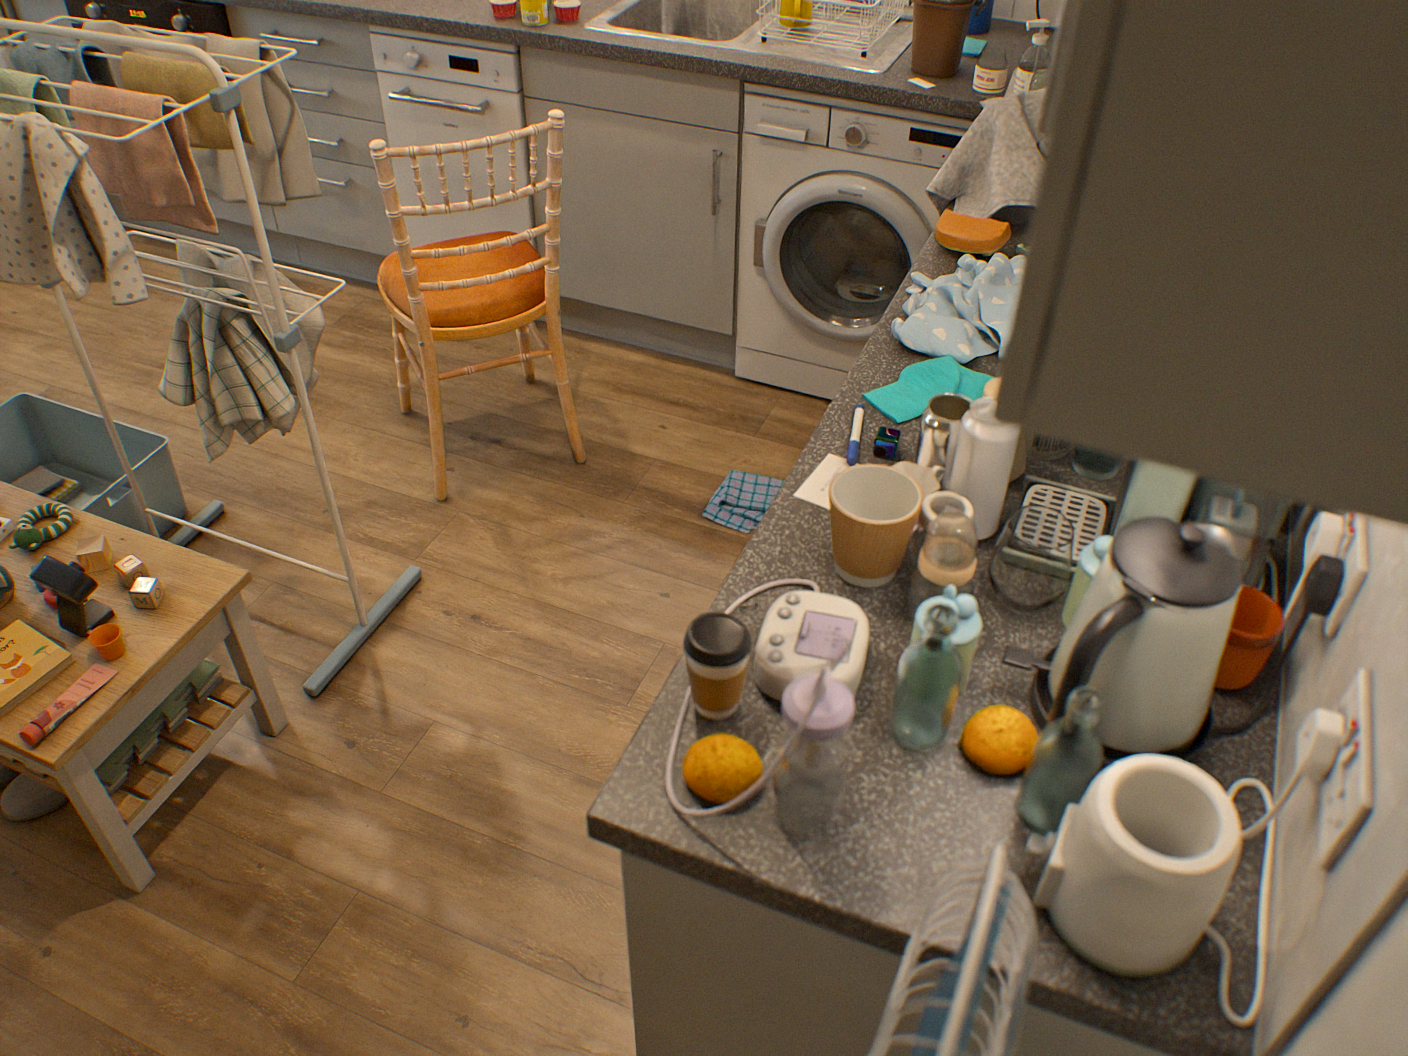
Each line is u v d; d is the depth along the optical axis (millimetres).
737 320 3080
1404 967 684
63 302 2169
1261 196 493
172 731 2058
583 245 3119
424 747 2241
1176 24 465
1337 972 785
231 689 2140
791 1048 1200
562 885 2016
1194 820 933
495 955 1913
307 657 2415
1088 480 1447
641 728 1142
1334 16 439
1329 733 890
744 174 2799
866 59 2620
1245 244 509
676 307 3124
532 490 2842
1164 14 464
